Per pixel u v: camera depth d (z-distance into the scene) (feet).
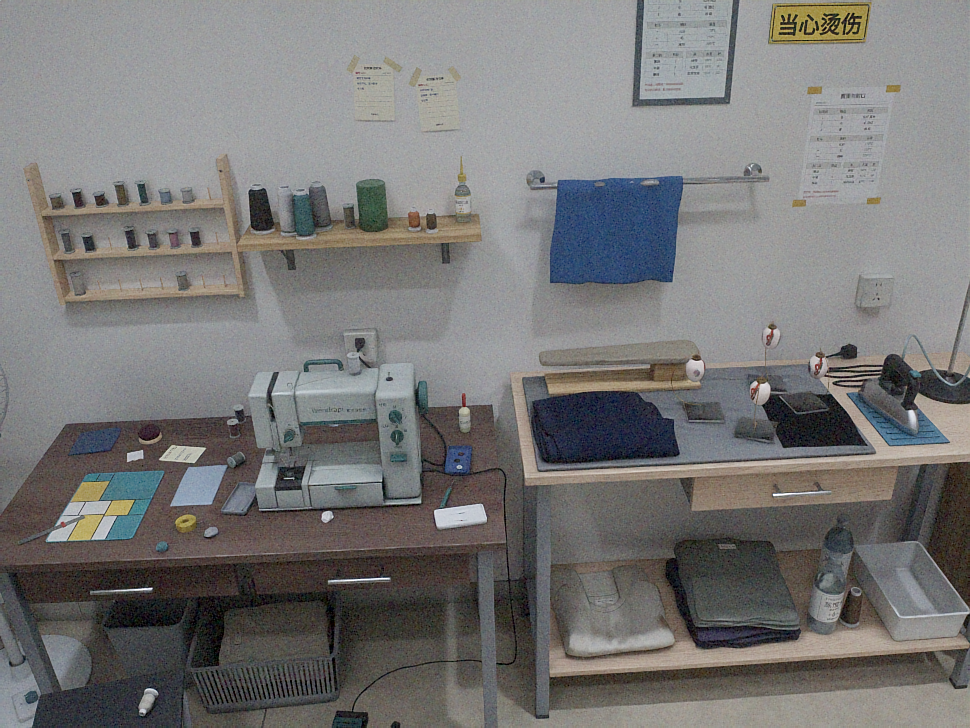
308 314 7.494
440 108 6.722
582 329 7.694
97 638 8.737
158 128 6.689
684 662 7.537
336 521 6.448
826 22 6.548
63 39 6.344
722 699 7.882
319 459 6.735
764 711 7.745
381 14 6.386
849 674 8.086
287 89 6.604
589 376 7.508
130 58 6.435
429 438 7.438
